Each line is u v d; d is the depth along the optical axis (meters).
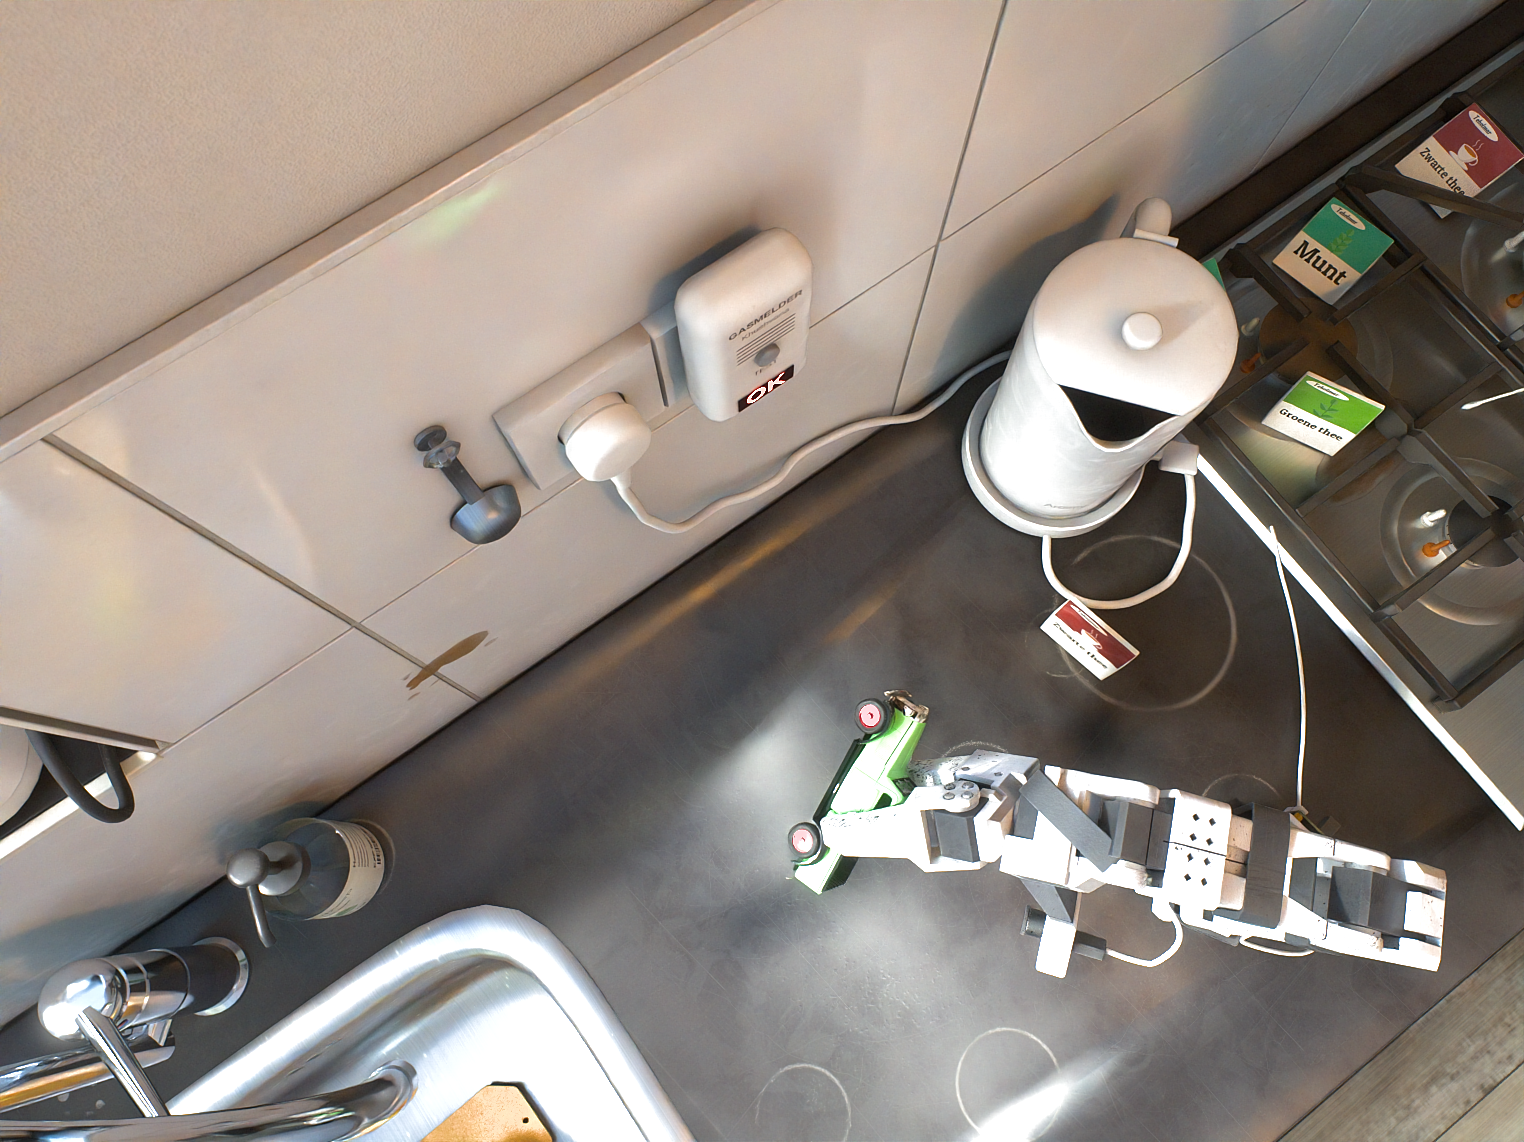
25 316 0.309
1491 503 0.846
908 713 0.624
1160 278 0.701
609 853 0.825
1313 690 0.859
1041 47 0.533
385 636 0.633
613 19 0.353
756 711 0.853
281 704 0.621
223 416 0.384
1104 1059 0.789
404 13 0.303
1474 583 0.874
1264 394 0.916
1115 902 0.817
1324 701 0.857
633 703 0.854
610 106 0.374
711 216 0.473
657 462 0.670
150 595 0.448
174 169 0.299
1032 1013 0.796
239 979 0.793
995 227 0.695
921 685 0.859
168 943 0.807
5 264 0.292
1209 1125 0.778
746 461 0.773
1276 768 0.843
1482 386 0.919
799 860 0.649
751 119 0.432
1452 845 0.829
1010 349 0.935
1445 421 0.910
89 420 0.346
